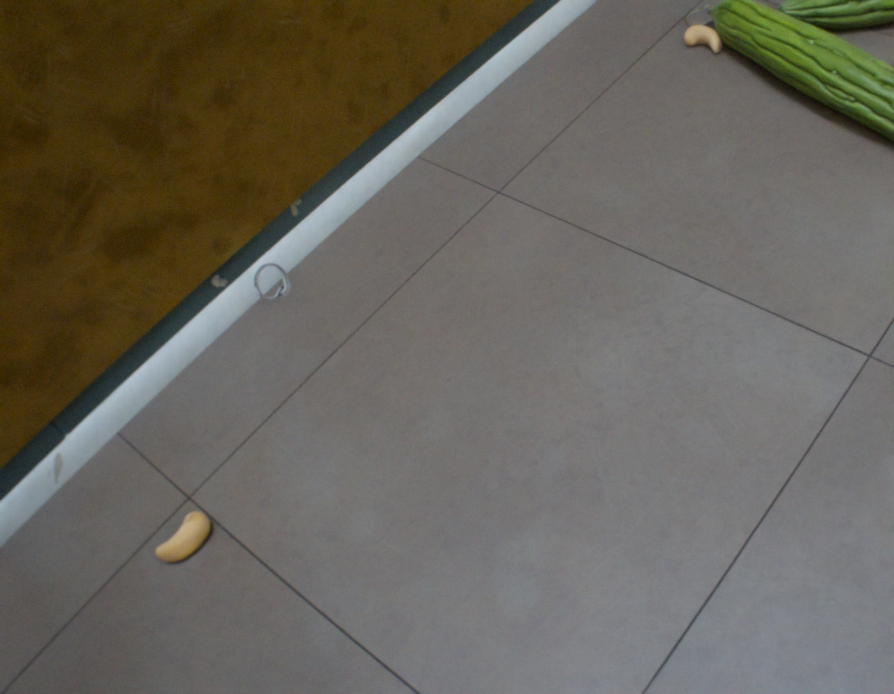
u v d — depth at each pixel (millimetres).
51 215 379
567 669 342
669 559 365
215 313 472
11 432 399
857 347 419
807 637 338
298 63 458
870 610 341
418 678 346
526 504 390
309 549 388
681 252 470
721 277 456
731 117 533
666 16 608
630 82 567
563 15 611
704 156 514
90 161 385
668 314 446
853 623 339
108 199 399
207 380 458
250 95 442
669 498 383
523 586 366
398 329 463
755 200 487
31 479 415
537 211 504
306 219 504
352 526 393
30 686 359
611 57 586
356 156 517
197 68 412
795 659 333
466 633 356
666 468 392
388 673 349
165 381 458
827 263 453
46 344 399
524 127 552
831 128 516
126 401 444
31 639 374
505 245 490
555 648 348
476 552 378
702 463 391
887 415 394
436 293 475
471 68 566
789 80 531
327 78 477
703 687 331
